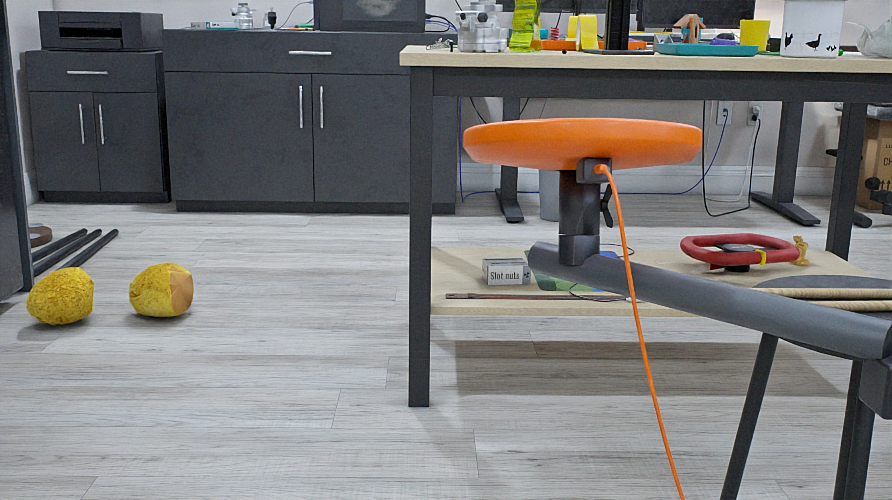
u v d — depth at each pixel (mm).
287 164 3710
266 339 2287
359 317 2470
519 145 653
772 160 4393
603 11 3840
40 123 3817
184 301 2434
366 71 3623
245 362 2130
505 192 3944
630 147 638
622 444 1741
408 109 3664
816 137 4370
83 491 1535
